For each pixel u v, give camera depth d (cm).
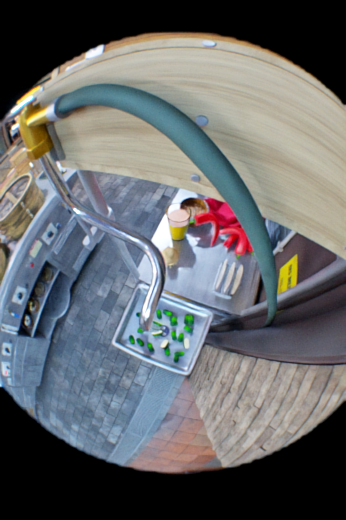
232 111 7.3
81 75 5.5
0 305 59.8
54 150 13.2
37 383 88.1
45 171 13.9
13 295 74.1
